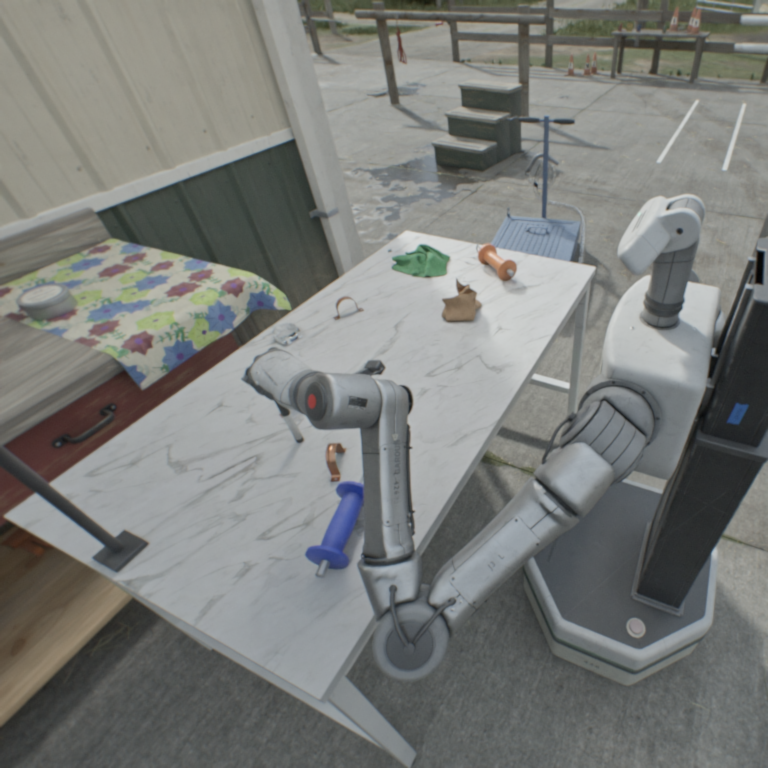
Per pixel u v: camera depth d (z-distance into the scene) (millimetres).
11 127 1252
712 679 1319
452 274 1510
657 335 757
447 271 1525
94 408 1066
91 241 1433
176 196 1677
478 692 1300
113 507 875
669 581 1121
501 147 4616
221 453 969
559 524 652
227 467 942
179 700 1292
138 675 1338
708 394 788
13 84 1234
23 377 989
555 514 642
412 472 929
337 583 765
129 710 1276
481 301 1390
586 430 649
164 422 1035
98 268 1337
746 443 771
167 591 757
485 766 1181
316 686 656
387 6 18710
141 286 1261
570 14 8017
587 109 6281
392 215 3731
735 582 1523
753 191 4047
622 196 3987
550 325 1296
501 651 1377
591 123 5749
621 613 1205
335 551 738
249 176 1912
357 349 1224
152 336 1106
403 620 609
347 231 2482
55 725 1252
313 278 2379
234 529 839
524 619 1443
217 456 963
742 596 1489
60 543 821
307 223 2251
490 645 1389
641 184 4194
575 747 1208
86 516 732
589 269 1527
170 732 1239
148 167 1570
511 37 8587
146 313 1164
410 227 3561
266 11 1694
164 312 1167
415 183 4260
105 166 1463
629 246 632
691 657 1361
